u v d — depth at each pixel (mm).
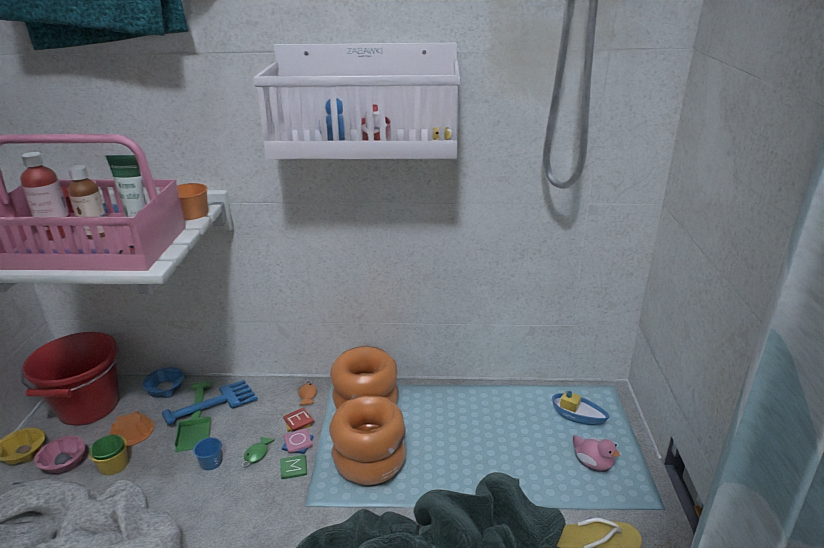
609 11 1077
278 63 1140
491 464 1240
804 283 397
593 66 1124
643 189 1235
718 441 993
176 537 1021
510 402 1403
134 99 1189
